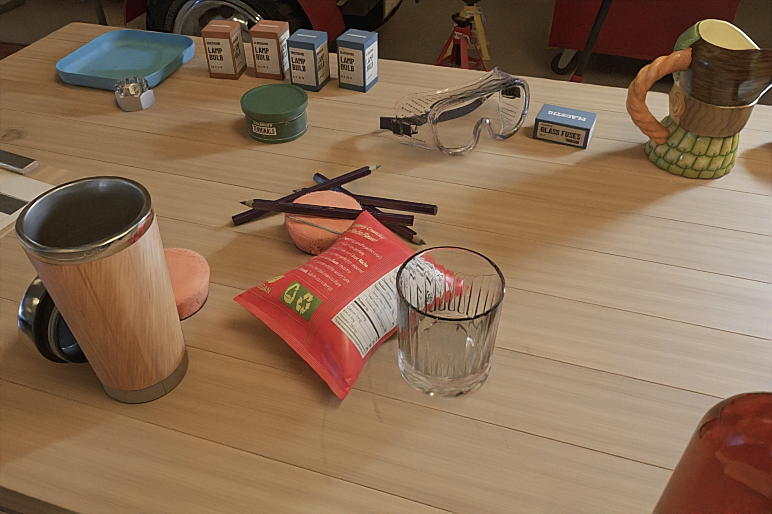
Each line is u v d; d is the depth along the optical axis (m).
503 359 0.545
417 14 3.589
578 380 0.527
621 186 0.743
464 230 0.683
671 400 0.511
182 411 0.508
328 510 0.443
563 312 0.587
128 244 0.417
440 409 0.507
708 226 0.683
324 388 0.524
